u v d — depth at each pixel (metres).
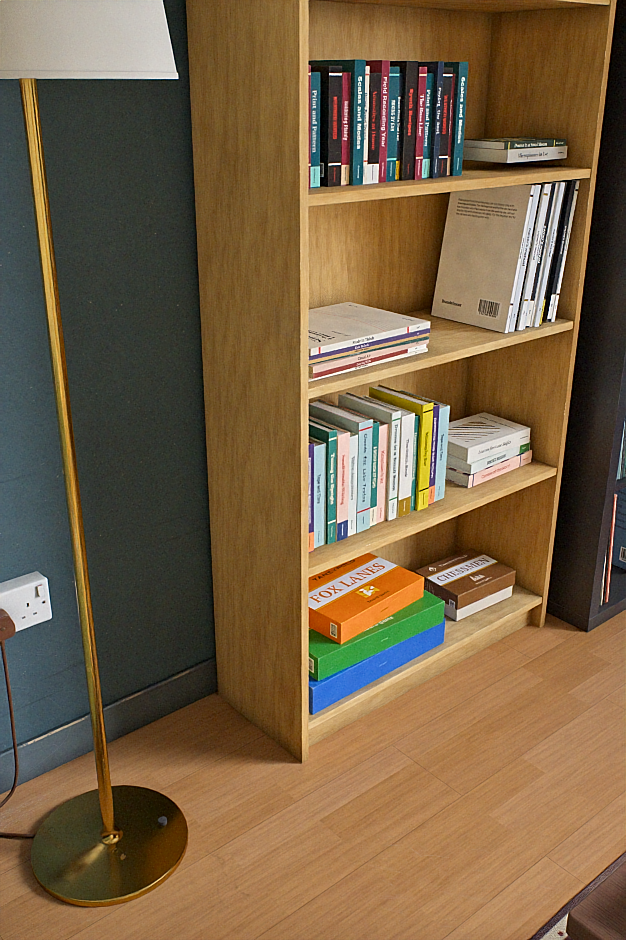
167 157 1.621
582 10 1.830
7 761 1.766
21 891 1.569
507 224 1.889
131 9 1.062
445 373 2.247
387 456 1.845
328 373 1.629
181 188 1.657
